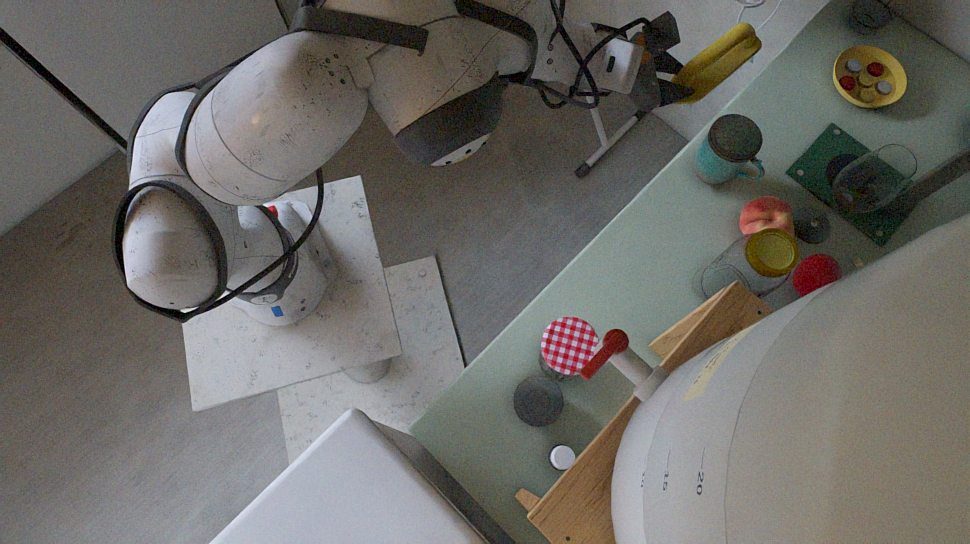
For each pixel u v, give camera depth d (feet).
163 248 1.927
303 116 1.524
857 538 0.678
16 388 5.421
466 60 1.651
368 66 1.601
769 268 2.671
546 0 1.885
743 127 3.098
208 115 1.654
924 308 0.756
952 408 0.668
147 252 1.922
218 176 1.741
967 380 0.675
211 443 5.307
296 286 2.936
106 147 5.914
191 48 5.413
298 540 2.506
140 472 5.217
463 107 1.632
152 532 5.066
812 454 0.747
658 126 6.459
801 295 3.152
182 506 5.137
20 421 5.330
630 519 1.561
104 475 5.202
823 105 3.646
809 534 0.720
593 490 1.916
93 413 5.367
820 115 3.622
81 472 5.206
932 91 3.697
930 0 3.705
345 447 2.630
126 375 5.481
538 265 5.916
